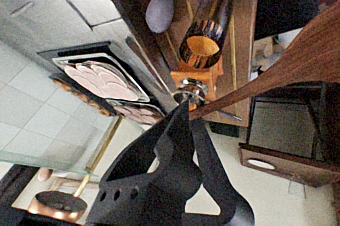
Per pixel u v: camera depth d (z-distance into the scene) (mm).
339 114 1165
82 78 600
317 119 1166
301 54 68
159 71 460
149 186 52
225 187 79
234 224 73
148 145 95
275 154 955
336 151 1140
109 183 73
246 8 294
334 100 1270
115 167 83
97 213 64
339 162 1090
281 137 1432
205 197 1430
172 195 58
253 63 798
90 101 912
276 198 1241
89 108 1004
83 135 993
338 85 1276
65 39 479
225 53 392
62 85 751
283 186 1260
